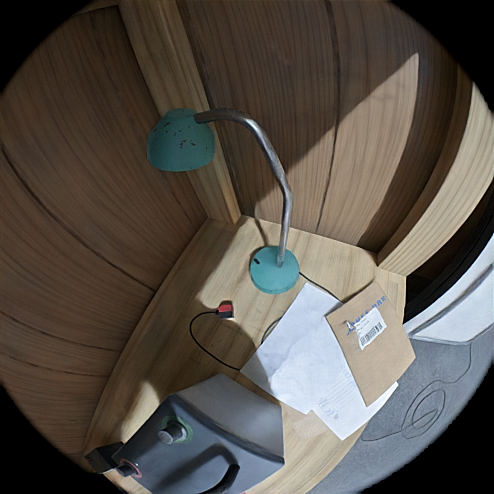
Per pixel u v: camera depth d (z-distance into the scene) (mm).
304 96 166
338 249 325
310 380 186
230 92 204
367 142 170
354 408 130
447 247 169
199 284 345
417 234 165
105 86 124
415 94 67
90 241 205
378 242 300
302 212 362
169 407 88
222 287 331
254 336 263
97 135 160
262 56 134
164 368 243
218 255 379
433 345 193
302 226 401
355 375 166
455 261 123
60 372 117
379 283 257
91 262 212
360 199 253
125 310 296
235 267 353
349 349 195
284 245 236
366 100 123
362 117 146
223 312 285
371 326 211
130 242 284
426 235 153
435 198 110
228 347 258
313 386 179
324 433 118
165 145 112
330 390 167
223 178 321
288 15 63
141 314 342
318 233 390
